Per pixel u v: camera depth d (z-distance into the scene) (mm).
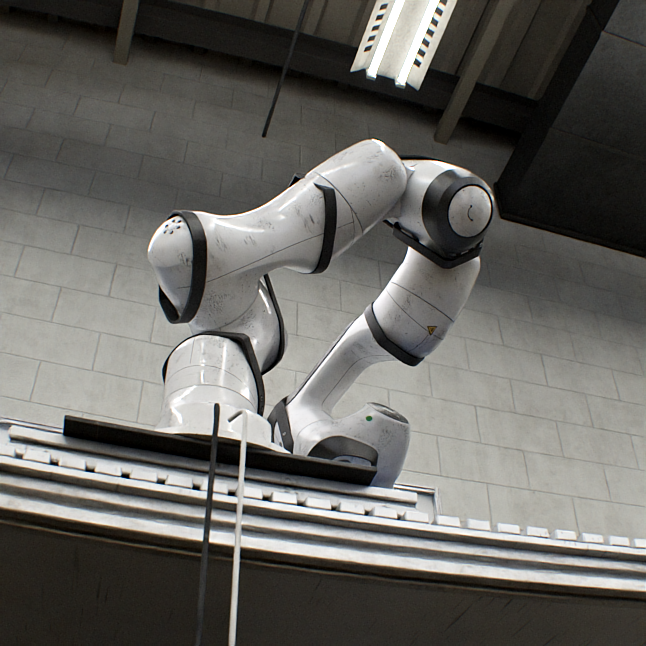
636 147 4488
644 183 4661
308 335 3789
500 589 819
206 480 788
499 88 5317
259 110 4866
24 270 3549
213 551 765
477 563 815
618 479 3757
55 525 737
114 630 969
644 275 4930
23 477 733
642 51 4066
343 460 1216
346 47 5061
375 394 3673
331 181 1109
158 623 951
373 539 792
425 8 3387
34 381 3197
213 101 4796
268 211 1102
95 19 4644
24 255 3605
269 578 868
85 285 3597
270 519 777
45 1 4547
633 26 3968
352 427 1244
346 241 1129
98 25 4933
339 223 1107
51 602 919
